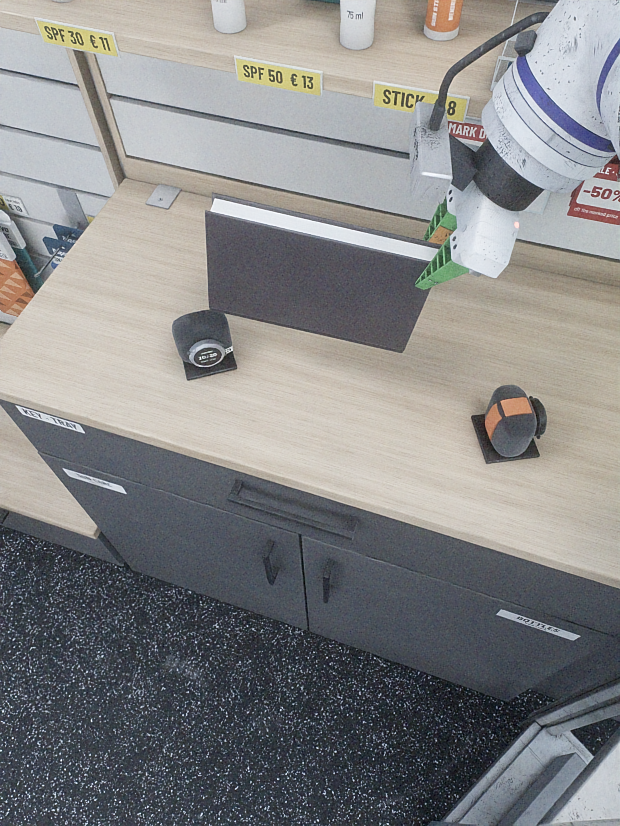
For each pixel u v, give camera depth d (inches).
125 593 60.65
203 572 51.10
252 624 58.91
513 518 28.13
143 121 37.03
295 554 39.50
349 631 51.15
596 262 34.68
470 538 28.14
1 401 34.39
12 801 51.83
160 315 34.82
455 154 19.06
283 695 55.63
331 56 23.91
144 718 54.84
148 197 40.10
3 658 57.70
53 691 56.13
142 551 52.01
